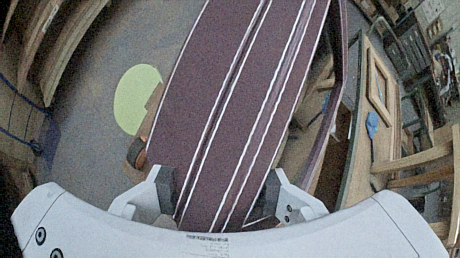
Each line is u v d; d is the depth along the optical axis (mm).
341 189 521
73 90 861
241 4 99
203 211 72
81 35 677
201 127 88
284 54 71
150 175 74
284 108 78
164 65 1209
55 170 612
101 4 761
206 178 77
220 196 70
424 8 1550
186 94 105
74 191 684
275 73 71
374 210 50
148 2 1298
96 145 875
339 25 129
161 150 107
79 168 760
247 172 68
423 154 311
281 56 72
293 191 79
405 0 1646
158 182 71
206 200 73
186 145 92
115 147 937
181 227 78
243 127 73
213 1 122
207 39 109
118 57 1092
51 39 474
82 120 859
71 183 686
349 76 1830
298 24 71
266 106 69
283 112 78
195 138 89
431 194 2450
